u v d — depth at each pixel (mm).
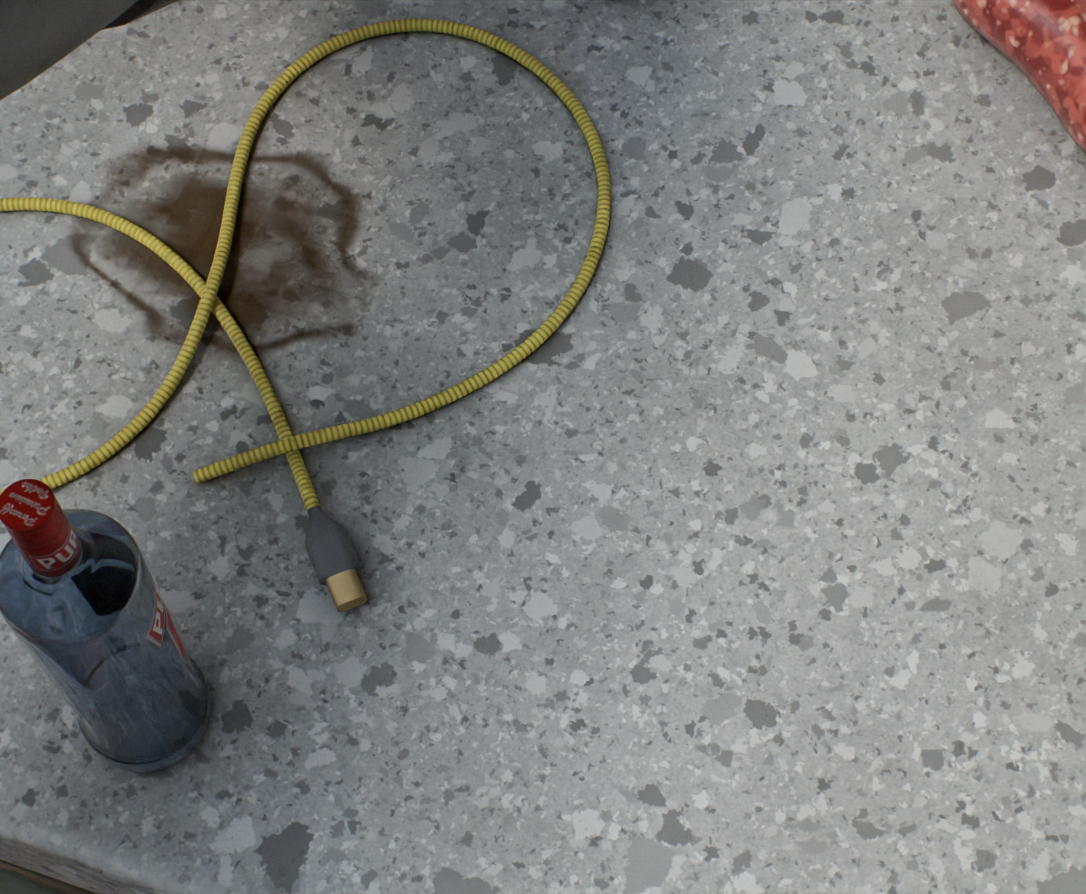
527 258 758
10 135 789
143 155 783
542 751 678
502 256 759
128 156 783
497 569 706
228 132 787
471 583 704
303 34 805
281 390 739
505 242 762
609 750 678
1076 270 749
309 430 731
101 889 699
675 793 671
